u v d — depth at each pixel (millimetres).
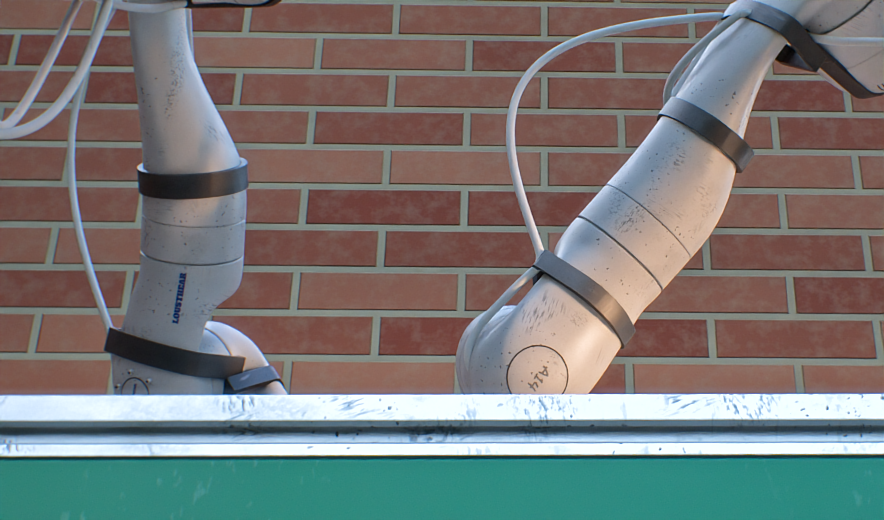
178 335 1244
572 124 2415
